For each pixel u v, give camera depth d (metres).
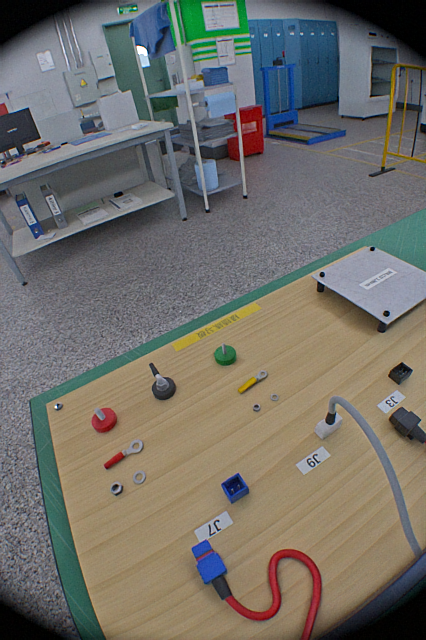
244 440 0.275
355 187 2.566
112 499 0.253
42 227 2.449
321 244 1.955
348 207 2.293
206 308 1.664
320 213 2.283
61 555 0.234
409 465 0.231
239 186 2.979
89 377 0.383
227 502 0.238
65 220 2.311
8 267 2.517
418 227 0.519
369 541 0.198
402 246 0.483
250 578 0.196
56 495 0.275
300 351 0.340
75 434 0.307
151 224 2.630
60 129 2.387
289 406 0.292
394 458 0.238
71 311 1.856
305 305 0.394
